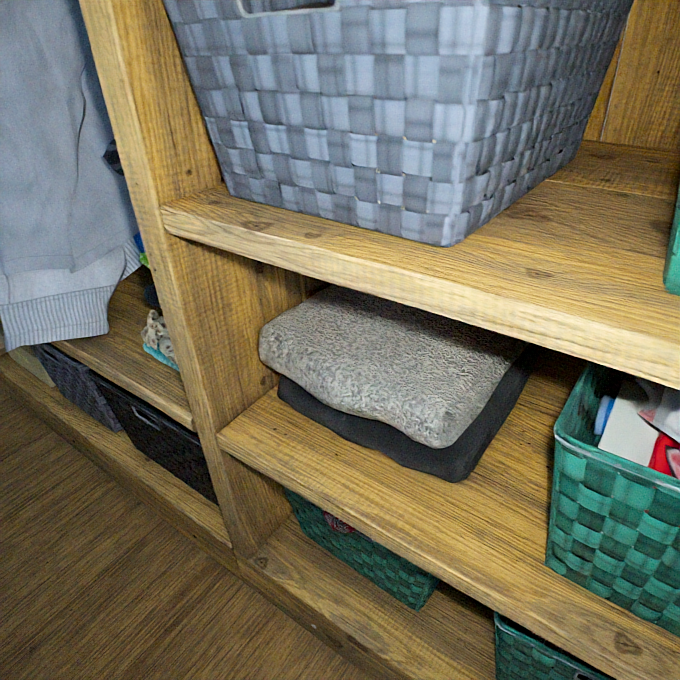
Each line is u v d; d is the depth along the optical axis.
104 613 0.793
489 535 0.458
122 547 0.898
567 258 0.304
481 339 0.535
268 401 0.632
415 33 0.247
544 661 0.486
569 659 0.460
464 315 0.288
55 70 0.581
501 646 0.540
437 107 0.265
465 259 0.308
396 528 0.470
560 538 0.389
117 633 0.765
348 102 0.297
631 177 0.453
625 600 0.381
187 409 0.623
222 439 0.581
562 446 0.332
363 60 0.274
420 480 0.516
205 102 0.383
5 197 0.596
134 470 0.915
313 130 0.327
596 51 0.394
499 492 0.499
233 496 0.663
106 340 0.768
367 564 0.678
